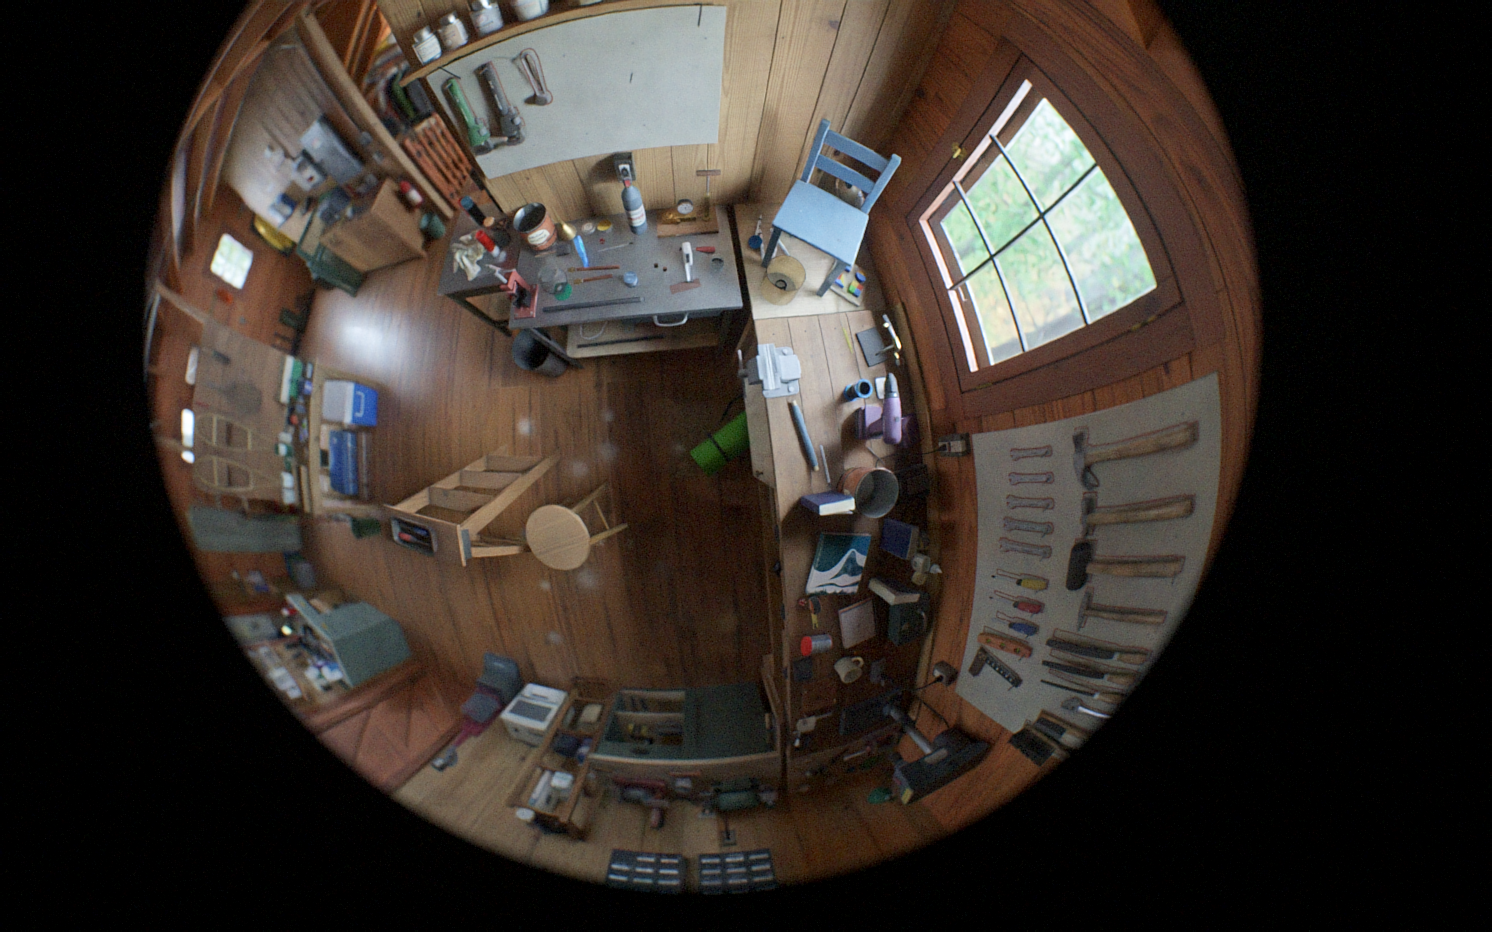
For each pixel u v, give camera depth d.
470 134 0.732
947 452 0.819
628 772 0.472
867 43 0.628
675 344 1.793
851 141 0.831
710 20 0.576
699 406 1.934
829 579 0.825
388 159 1.514
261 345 0.778
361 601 1.034
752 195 1.338
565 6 0.444
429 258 2.287
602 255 1.285
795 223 1.007
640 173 1.150
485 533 1.587
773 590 1.343
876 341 1.123
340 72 0.653
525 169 1.011
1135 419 0.192
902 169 0.982
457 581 1.419
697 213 1.337
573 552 1.099
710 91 0.804
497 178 1.012
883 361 1.100
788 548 0.895
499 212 1.474
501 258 1.375
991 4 0.289
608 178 1.149
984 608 0.474
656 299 1.221
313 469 0.946
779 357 1.016
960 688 0.365
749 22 0.604
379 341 2.006
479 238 1.218
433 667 1.010
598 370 1.994
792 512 0.938
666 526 1.687
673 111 0.865
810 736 0.539
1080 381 0.364
